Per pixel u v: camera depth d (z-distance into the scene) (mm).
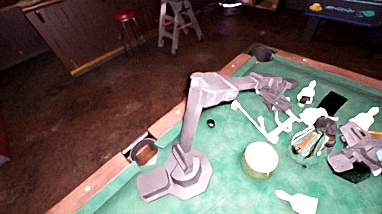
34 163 1601
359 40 2604
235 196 597
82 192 612
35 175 1512
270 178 627
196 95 398
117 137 1733
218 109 888
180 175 587
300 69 1021
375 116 765
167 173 662
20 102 2295
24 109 2181
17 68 3013
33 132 1883
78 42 2398
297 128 764
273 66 1100
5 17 2718
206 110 890
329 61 2291
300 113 820
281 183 611
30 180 1482
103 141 1714
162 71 2473
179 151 544
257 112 850
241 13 3788
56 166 1559
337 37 2721
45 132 1867
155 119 1856
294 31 2983
